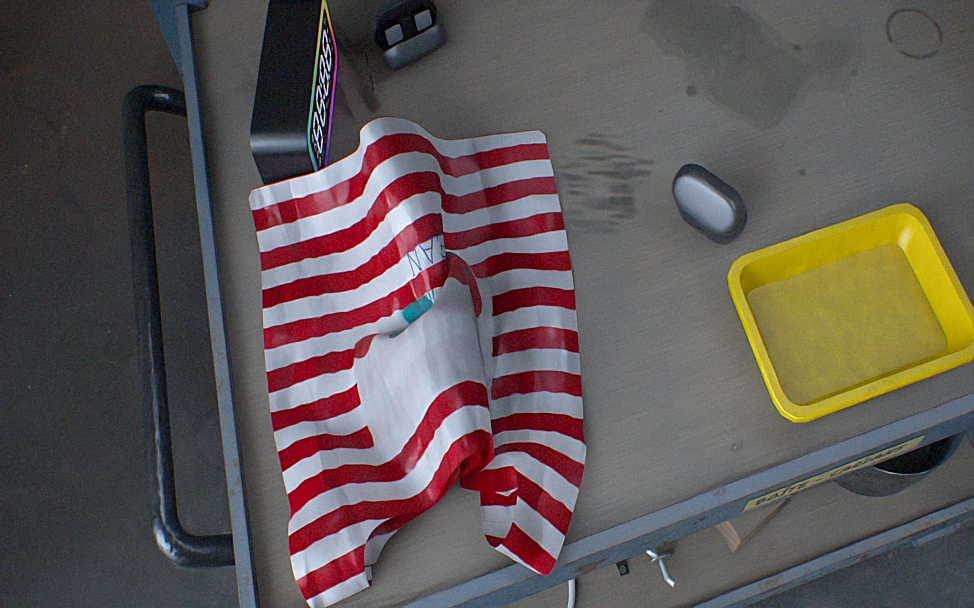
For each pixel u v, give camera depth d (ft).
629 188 2.595
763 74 2.767
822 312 2.407
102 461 4.360
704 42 2.824
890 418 2.288
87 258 4.847
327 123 2.642
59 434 4.422
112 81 5.366
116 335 4.648
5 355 4.608
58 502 4.277
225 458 2.224
